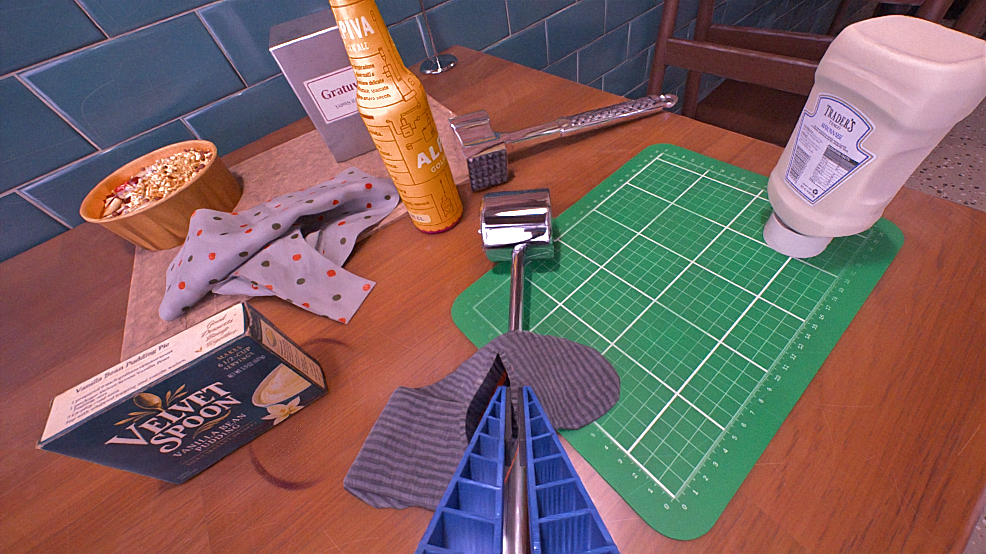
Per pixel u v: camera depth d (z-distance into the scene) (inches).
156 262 16.36
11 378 13.58
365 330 12.20
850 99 7.92
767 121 33.68
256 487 9.57
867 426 8.15
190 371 8.14
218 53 20.17
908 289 9.95
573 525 3.24
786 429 8.37
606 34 37.76
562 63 35.99
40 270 17.86
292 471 9.67
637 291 11.22
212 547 8.85
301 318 13.02
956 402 8.15
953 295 9.64
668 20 27.83
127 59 18.21
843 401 8.53
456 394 9.98
